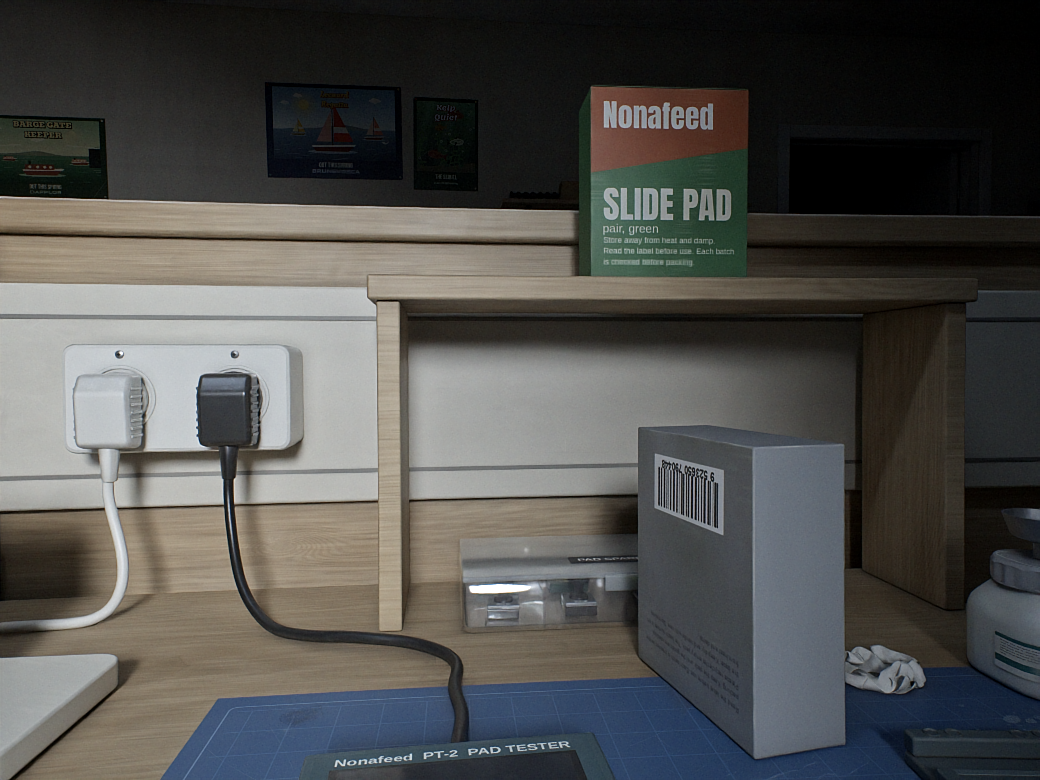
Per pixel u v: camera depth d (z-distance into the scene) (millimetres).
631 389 550
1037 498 600
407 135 3276
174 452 515
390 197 3274
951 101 3547
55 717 305
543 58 3333
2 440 504
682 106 464
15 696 317
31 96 3108
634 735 308
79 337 507
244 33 3192
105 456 450
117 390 444
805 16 3300
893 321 516
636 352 549
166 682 365
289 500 525
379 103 3257
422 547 548
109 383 446
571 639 417
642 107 461
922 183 3939
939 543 471
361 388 528
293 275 533
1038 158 3602
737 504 295
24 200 502
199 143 3182
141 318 510
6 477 504
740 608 294
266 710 333
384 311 425
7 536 517
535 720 321
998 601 362
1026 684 344
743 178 469
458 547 551
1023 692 346
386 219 527
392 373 427
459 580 551
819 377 565
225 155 3195
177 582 529
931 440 478
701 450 321
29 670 344
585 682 359
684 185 465
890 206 4269
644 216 463
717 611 310
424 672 373
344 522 541
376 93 3255
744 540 290
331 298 524
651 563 369
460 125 3298
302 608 474
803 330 563
